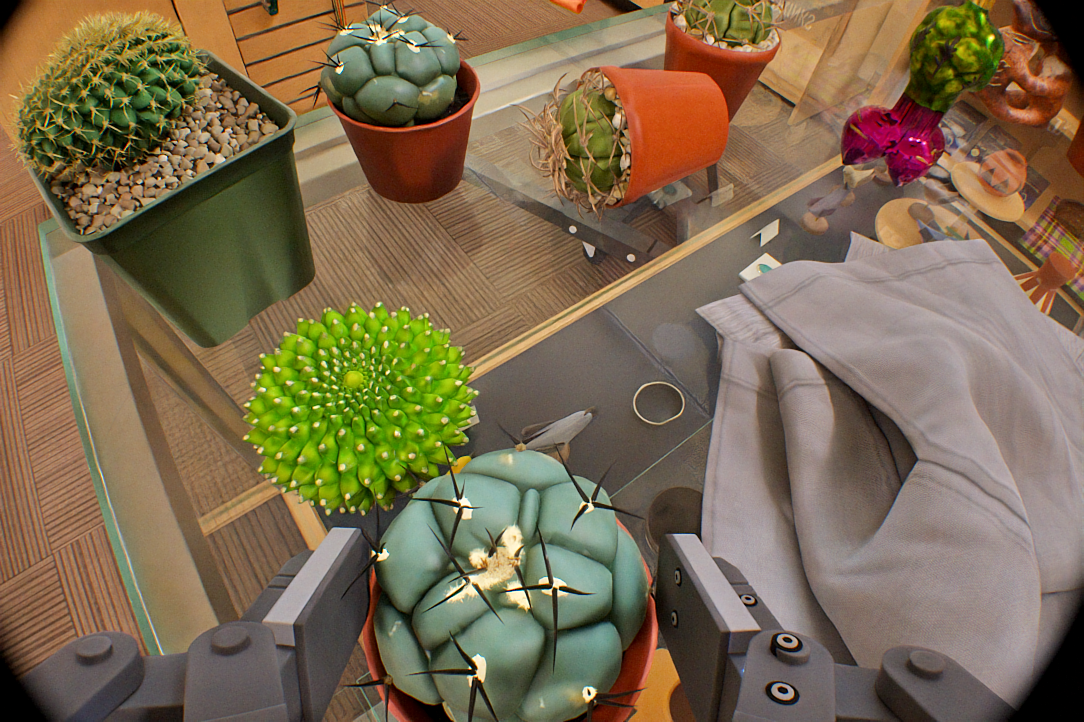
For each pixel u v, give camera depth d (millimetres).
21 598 929
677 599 101
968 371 173
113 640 67
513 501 112
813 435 185
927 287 242
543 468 121
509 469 119
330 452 157
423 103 218
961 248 259
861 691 69
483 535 107
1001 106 351
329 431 161
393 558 106
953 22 217
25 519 1019
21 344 1254
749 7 251
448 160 246
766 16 259
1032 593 123
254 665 66
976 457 146
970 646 118
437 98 219
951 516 138
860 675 72
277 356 173
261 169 170
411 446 163
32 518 1023
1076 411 209
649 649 119
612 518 115
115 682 60
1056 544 156
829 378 197
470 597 101
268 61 1401
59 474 1083
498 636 96
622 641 108
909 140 269
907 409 167
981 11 212
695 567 98
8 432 1122
